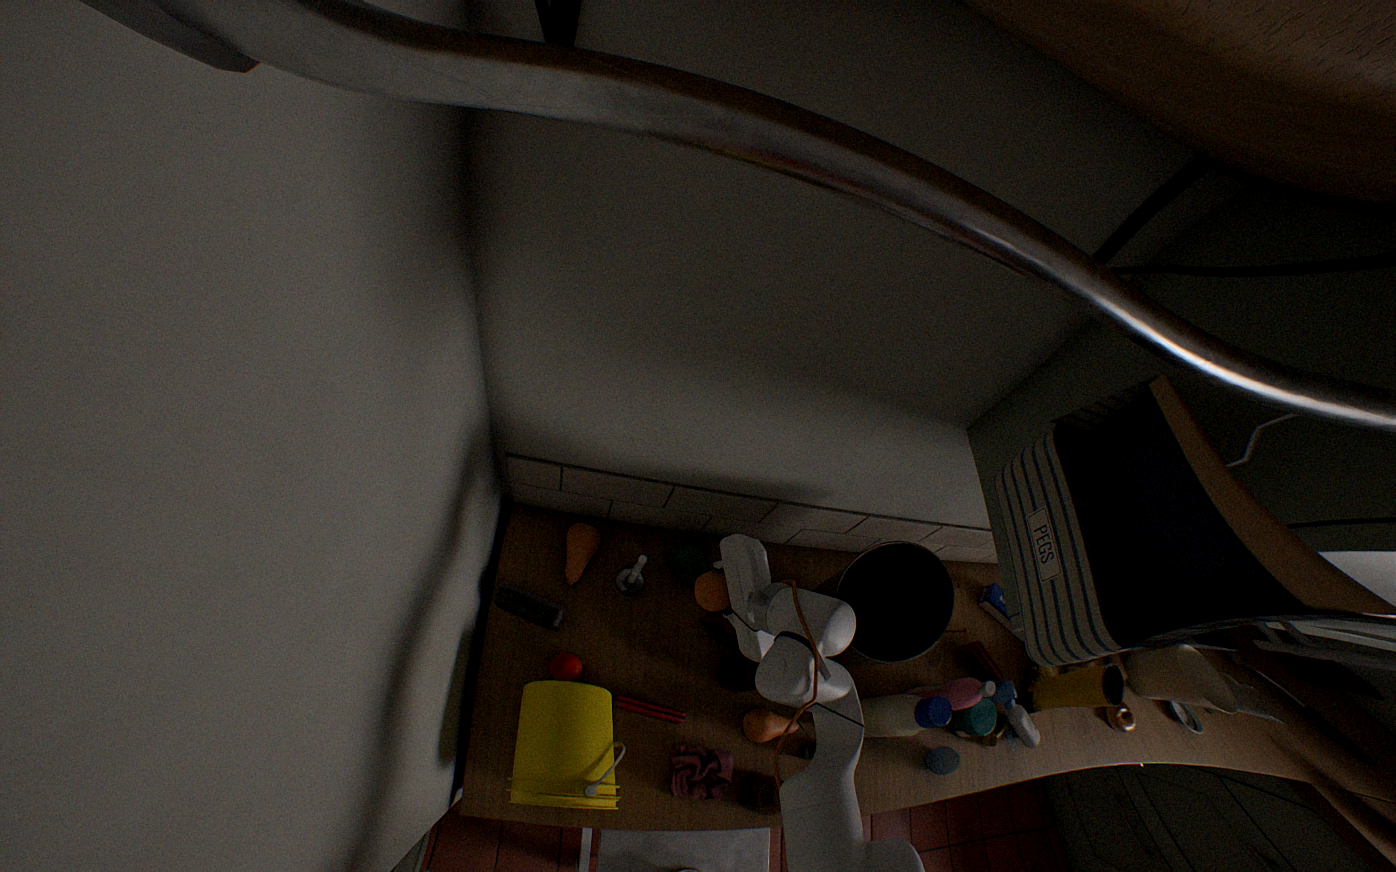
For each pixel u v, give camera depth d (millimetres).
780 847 1381
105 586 131
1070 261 136
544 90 101
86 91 112
